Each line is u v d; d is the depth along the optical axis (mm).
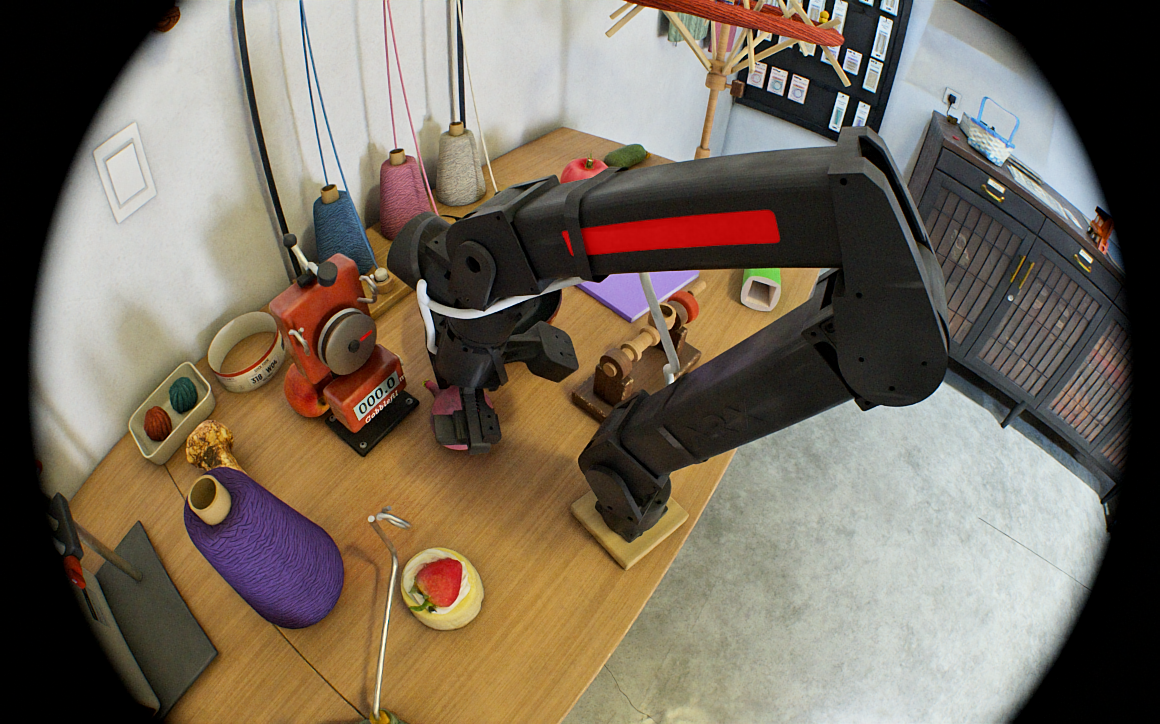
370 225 838
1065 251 1090
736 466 1564
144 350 513
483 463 551
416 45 687
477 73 848
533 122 1085
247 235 613
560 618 443
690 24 1299
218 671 344
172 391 522
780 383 264
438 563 413
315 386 533
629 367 544
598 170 847
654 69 1423
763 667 1134
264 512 334
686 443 342
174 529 440
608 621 444
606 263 275
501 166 1012
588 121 1279
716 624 1224
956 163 1248
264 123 537
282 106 547
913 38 1444
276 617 372
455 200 851
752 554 1365
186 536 438
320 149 574
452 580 401
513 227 304
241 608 400
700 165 237
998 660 1025
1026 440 1672
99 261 388
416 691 380
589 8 992
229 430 506
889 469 1569
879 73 1620
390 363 524
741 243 223
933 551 1345
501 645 421
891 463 1586
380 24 599
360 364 494
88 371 422
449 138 776
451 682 391
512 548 489
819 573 1319
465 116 846
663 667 1142
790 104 2059
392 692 375
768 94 2090
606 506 435
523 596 456
